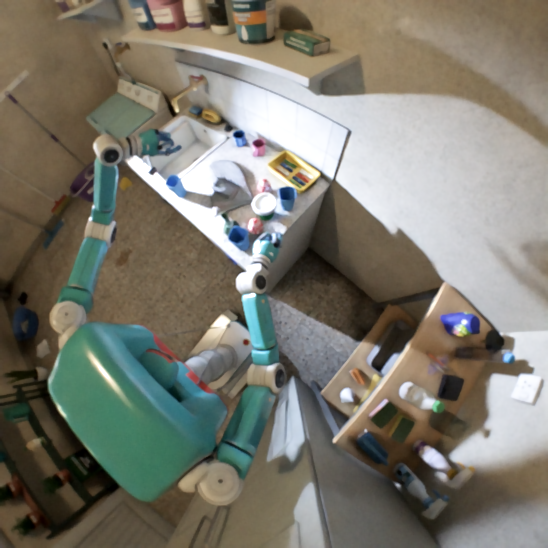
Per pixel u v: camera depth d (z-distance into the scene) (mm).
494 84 231
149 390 368
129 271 1702
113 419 314
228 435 428
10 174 1157
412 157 519
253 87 676
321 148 745
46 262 1753
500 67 199
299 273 1671
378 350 1113
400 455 614
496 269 548
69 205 1927
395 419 654
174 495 1211
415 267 912
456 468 468
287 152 885
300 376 1482
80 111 1404
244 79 671
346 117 564
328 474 441
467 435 535
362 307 1596
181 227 1792
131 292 1655
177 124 1046
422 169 525
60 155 1516
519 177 319
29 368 1396
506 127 272
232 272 1683
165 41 425
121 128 1131
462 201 496
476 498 327
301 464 468
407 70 335
